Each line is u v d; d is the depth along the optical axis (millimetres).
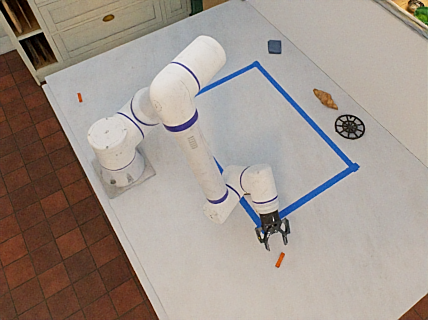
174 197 1723
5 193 2665
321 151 1864
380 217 1673
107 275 2355
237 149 1869
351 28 1821
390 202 1713
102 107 2013
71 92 2071
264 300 1479
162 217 1669
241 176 1505
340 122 1964
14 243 2466
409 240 1615
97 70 2164
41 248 2448
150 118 1576
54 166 2789
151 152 1857
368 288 1506
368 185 1761
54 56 3197
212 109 2009
